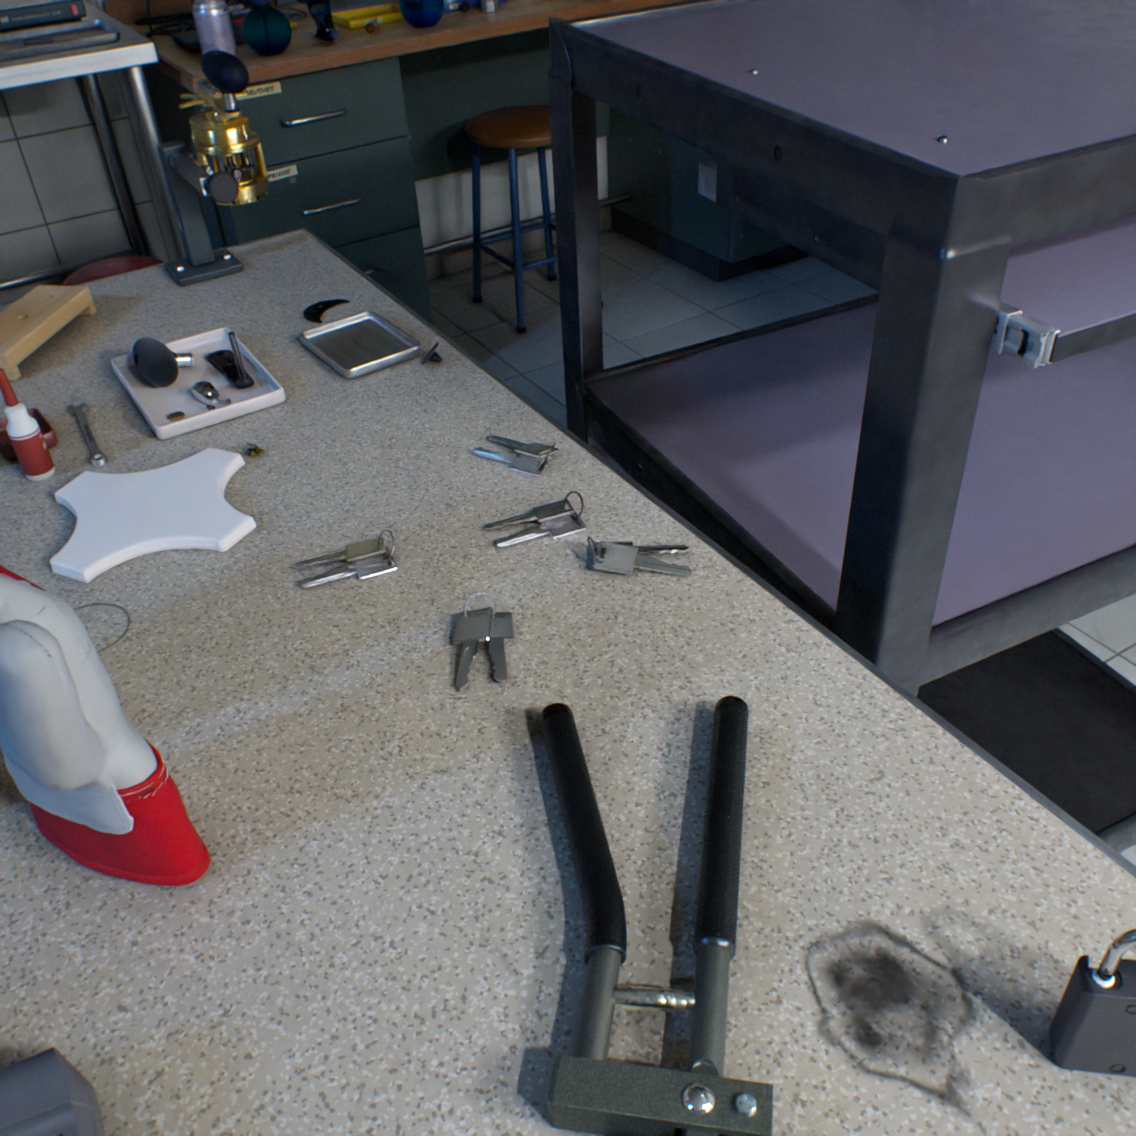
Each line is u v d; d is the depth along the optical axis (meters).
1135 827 1.317
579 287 1.221
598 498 0.855
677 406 1.227
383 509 0.859
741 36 0.976
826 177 0.741
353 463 0.916
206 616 0.764
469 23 2.295
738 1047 0.496
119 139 2.620
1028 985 0.513
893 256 0.699
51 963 0.549
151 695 0.702
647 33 1.005
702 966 0.508
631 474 1.190
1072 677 1.523
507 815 0.609
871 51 0.909
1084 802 1.351
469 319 3.022
